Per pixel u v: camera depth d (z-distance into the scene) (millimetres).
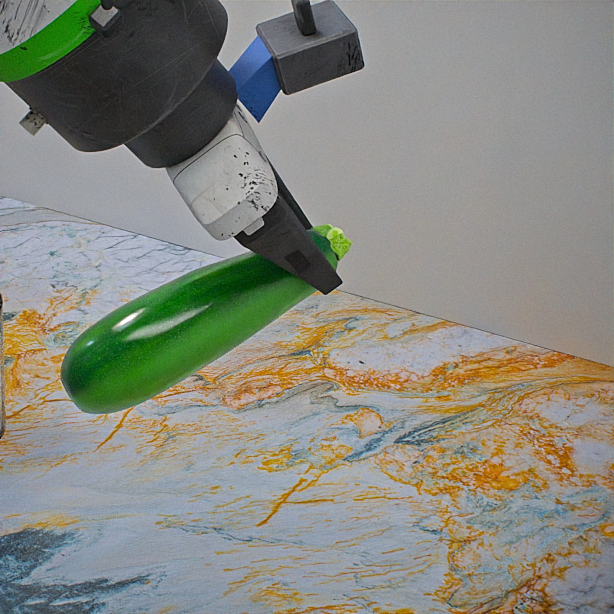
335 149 1004
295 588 729
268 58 436
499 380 957
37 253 1150
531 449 870
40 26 363
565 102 869
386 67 932
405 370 968
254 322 502
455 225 983
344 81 961
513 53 869
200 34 399
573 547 771
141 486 819
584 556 763
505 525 790
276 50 432
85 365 481
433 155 956
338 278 510
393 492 819
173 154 435
